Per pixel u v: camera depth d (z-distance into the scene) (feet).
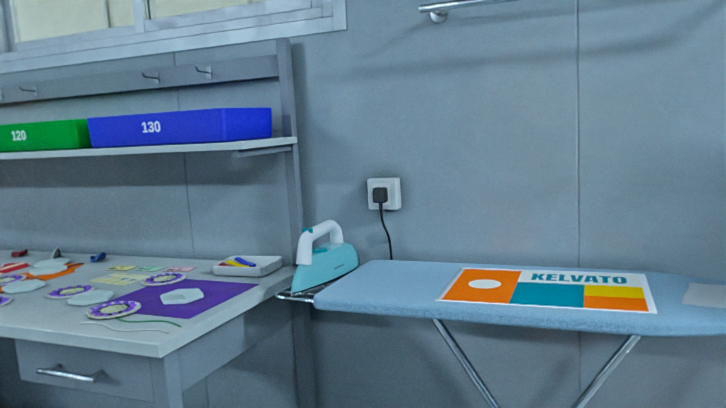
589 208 4.710
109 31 6.580
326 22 5.345
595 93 4.566
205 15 5.915
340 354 5.830
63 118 6.827
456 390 5.399
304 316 5.659
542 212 4.858
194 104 6.071
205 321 4.239
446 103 5.037
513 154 4.880
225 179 6.059
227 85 5.878
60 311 4.654
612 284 4.185
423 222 5.280
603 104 4.556
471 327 5.251
